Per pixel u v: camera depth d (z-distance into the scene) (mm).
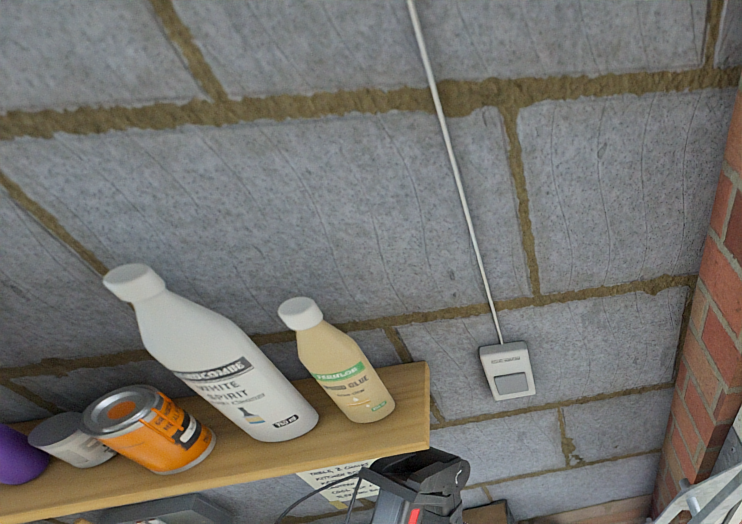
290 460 502
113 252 411
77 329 460
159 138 353
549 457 895
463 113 388
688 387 730
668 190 492
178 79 329
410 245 473
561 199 471
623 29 367
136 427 435
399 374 588
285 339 529
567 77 385
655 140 445
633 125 429
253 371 439
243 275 456
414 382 579
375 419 534
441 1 329
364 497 852
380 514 557
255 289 471
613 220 505
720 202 501
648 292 605
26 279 412
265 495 771
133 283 349
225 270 448
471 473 874
